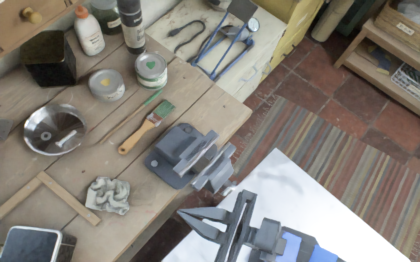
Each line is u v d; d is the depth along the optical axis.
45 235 0.691
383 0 2.075
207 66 1.353
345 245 0.896
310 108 2.061
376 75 2.066
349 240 0.903
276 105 2.036
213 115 0.987
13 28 0.659
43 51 0.850
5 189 0.840
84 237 0.822
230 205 0.898
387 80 2.062
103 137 0.921
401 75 2.077
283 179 0.944
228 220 0.566
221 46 1.397
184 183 0.887
